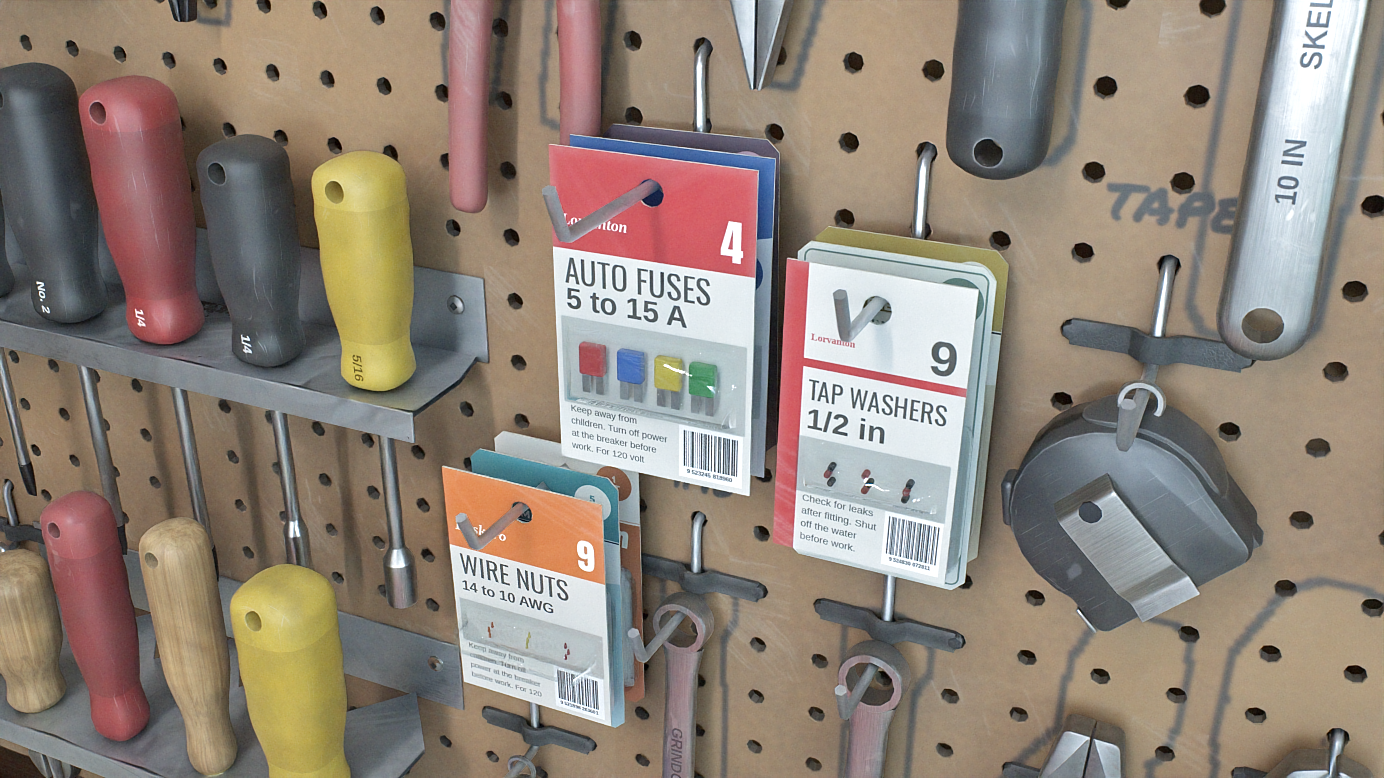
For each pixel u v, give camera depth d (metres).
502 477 0.514
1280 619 0.439
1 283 0.576
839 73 0.427
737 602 0.528
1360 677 0.439
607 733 0.586
